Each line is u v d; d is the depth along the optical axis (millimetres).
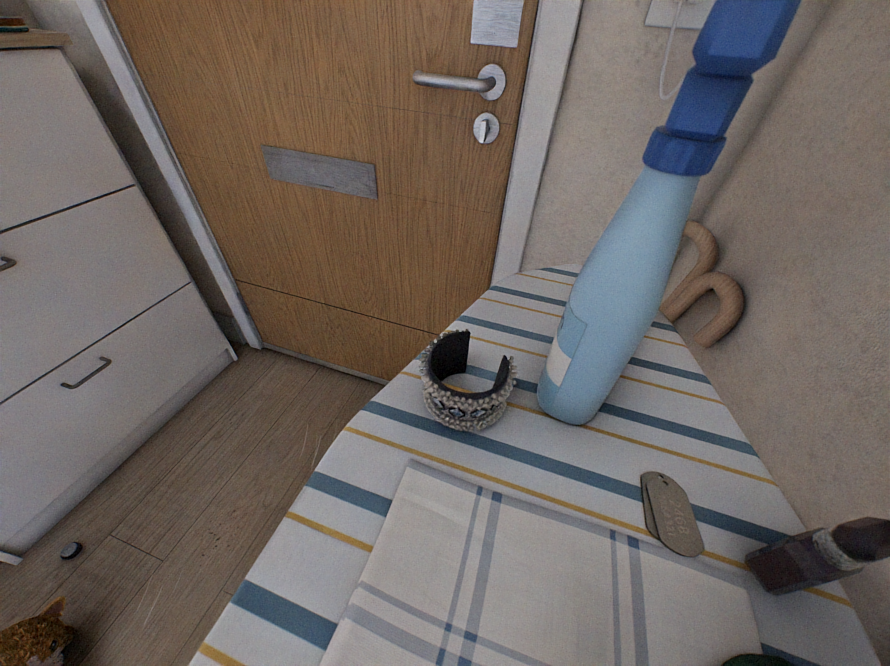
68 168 775
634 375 329
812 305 338
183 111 844
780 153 453
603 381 241
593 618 192
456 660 178
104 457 1037
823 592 208
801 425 315
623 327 207
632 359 344
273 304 1252
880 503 238
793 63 478
